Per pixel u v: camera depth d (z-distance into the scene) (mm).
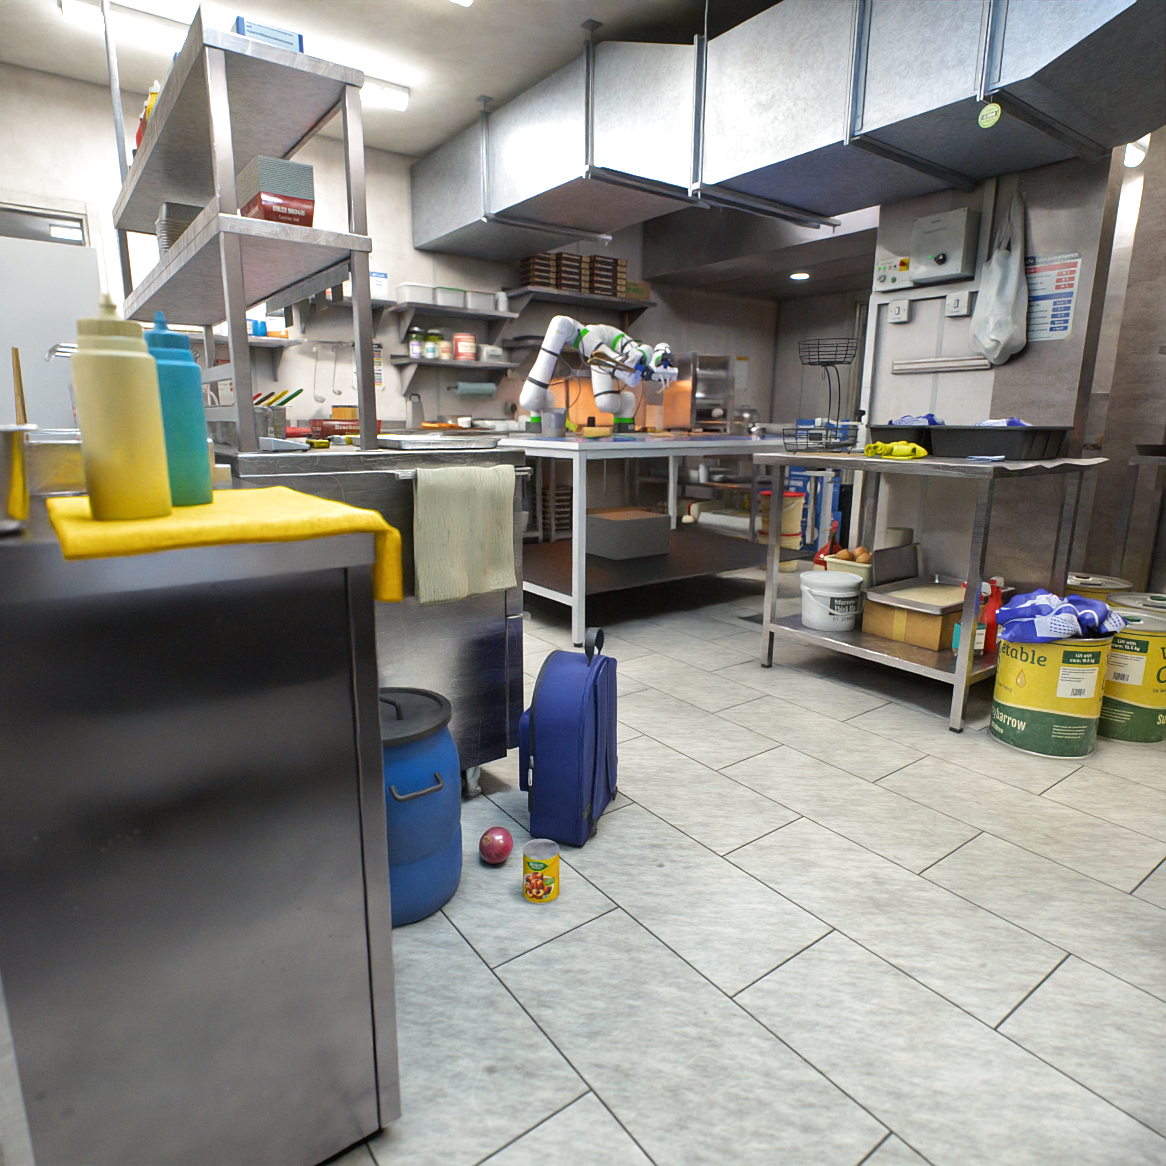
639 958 1354
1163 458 2785
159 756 745
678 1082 1100
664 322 6318
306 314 1883
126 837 740
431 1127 1028
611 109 3216
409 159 4806
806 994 1272
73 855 715
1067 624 2084
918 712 2514
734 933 1422
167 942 782
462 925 1438
